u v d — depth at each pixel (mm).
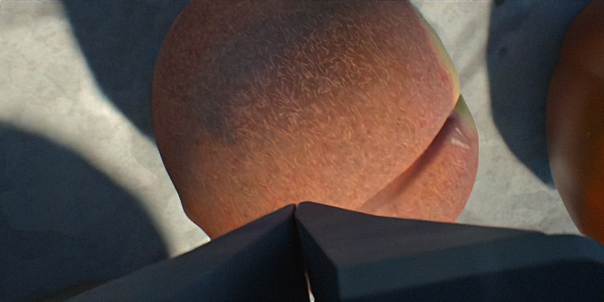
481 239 108
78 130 249
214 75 203
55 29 238
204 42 208
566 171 267
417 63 203
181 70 210
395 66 200
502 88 290
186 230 269
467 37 280
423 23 214
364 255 112
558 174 276
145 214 264
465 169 212
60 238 257
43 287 260
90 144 251
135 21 244
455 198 212
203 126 202
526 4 283
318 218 153
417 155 203
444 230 119
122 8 242
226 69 202
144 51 248
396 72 200
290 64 198
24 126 244
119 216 261
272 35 201
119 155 255
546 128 284
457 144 211
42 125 245
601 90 252
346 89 196
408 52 204
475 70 284
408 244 114
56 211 254
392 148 198
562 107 267
